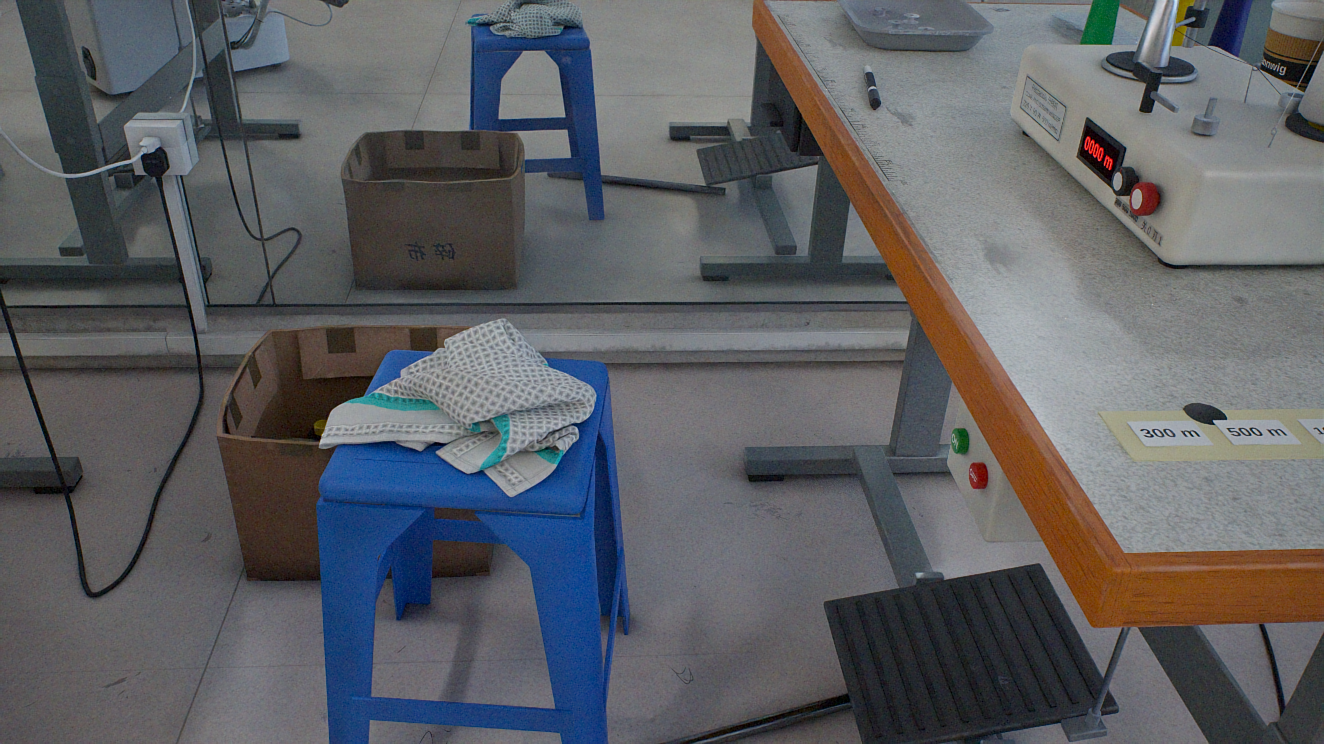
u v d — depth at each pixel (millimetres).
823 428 1947
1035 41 1366
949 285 769
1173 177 770
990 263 802
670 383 2063
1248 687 1447
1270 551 529
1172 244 779
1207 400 646
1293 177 753
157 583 1560
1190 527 543
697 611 1542
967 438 735
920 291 797
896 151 1004
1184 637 1071
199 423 1907
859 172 966
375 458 1086
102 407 1941
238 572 1584
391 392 1150
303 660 1443
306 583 1569
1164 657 1108
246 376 1581
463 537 1456
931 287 772
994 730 1243
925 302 786
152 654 1444
